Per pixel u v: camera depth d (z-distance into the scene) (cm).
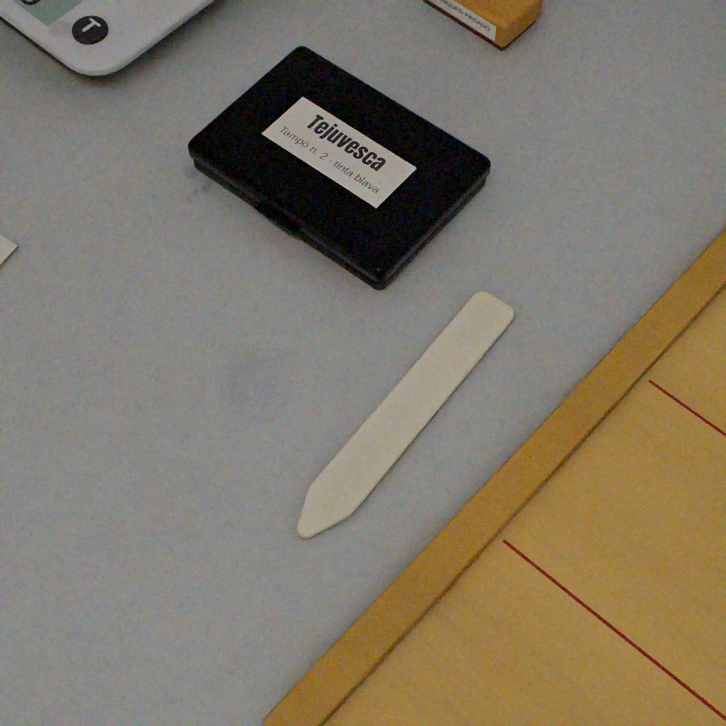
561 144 62.8
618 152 62.6
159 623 50.3
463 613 49.5
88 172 61.9
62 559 51.7
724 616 49.4
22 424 54.9
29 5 64.6
